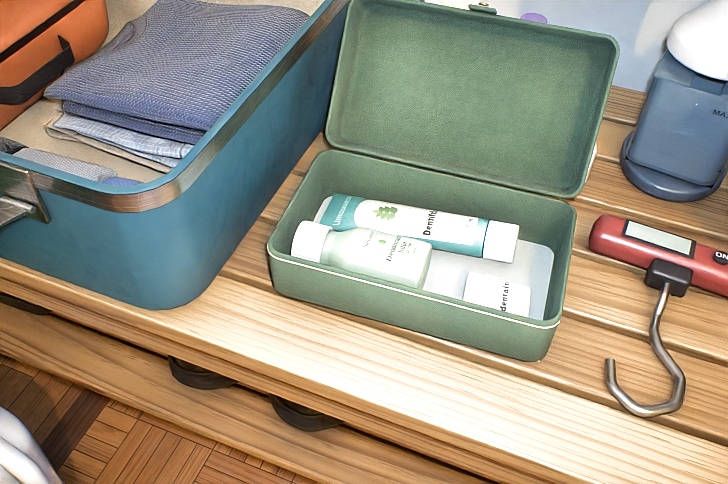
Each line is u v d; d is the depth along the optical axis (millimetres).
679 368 506
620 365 515
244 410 802
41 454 780
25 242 531
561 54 579
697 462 464
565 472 458
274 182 615
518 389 499
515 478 514
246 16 653
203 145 472
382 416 499
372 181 608
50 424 974
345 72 606
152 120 576
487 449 475
